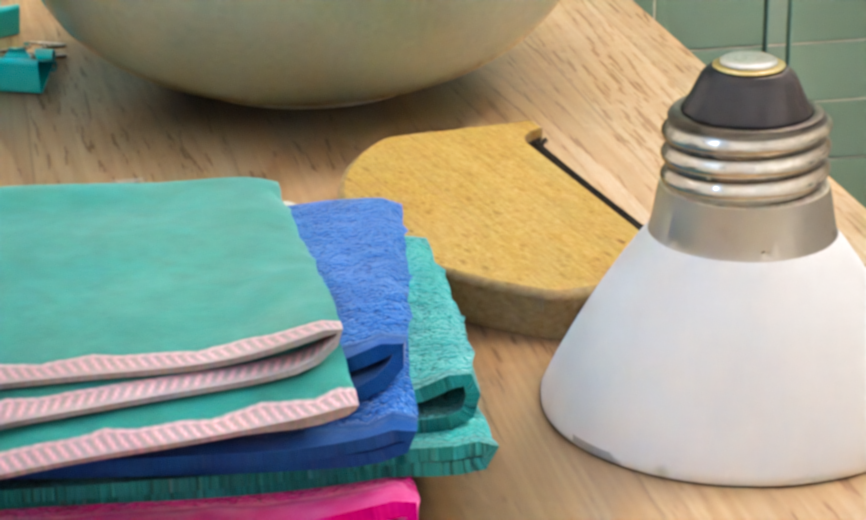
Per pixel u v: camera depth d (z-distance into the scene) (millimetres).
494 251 414
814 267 352
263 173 483
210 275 345
